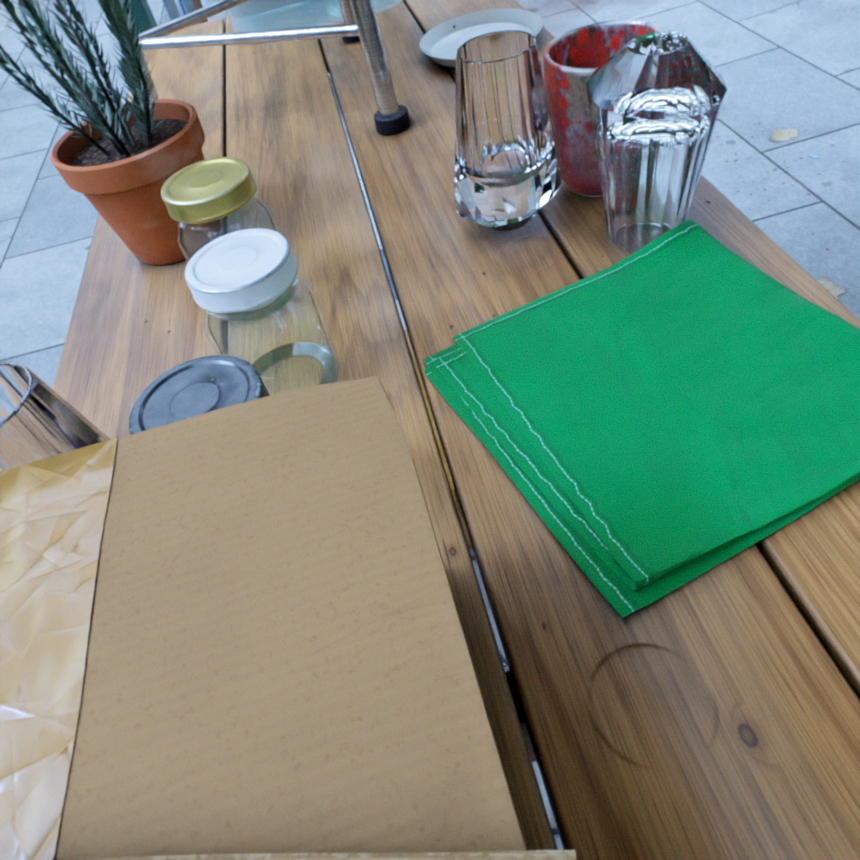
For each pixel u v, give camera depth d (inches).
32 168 112.31
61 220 97.82
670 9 111.38
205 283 14.00
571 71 17.51
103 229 24.40
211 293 13.73
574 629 11.54
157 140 20.77
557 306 17.04
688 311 16.08
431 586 6.67
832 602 11.14
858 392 13.60
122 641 6.75
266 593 6.87
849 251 64.54
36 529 7.98
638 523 12.50
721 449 13.29
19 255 92.86
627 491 13.00
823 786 9.52
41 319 80.92
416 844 5.21
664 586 11.68
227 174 17.26
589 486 13.22
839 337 14.45
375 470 7.79
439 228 20.74
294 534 7.32
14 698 6.52
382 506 7.42
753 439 13.32
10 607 7.25
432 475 14.29
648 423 14.03
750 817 9.40
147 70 27.73
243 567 7.13
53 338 77.77
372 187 23.18
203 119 29.79
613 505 12.84
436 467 14.41
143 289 21.24
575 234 19.28
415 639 6.32
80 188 19.56
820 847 9.11
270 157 26.09
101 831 5.60
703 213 18.88
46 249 92.63
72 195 102.88
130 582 7.23
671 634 11.22
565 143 19.07
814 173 73.93
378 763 5.63
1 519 8.20
